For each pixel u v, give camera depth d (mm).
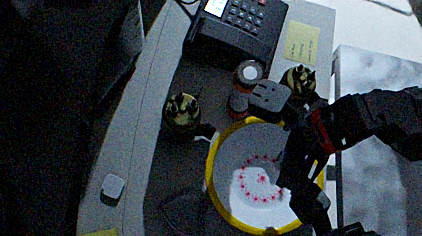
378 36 1870
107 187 476
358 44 1786
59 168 227
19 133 208
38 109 223
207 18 560
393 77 1079
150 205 518
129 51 523
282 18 713
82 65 254
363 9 1865
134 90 541
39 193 212
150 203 519
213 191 543
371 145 979
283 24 739
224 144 576
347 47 1017
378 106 426
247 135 614
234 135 591
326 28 797
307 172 470
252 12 659
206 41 564
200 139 593
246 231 556
